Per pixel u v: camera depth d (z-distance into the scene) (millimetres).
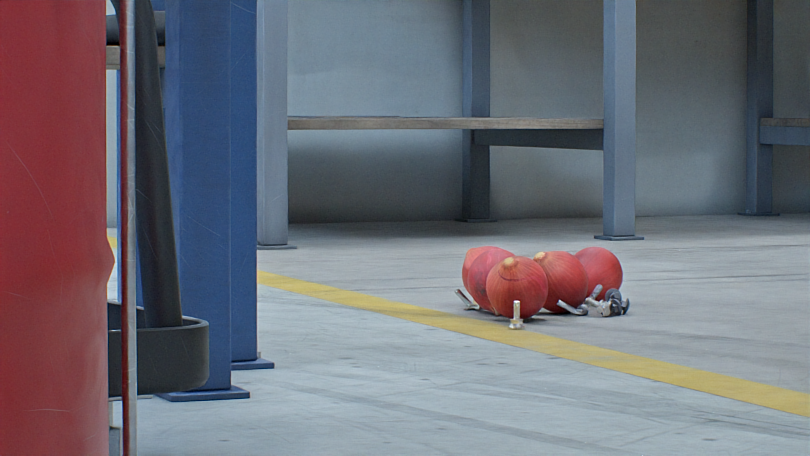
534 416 1644
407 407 1693
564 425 1598
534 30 4498
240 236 1933
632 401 1727
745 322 2357
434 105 4416
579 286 2431
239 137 1926
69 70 698
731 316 2424
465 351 2079
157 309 1088
